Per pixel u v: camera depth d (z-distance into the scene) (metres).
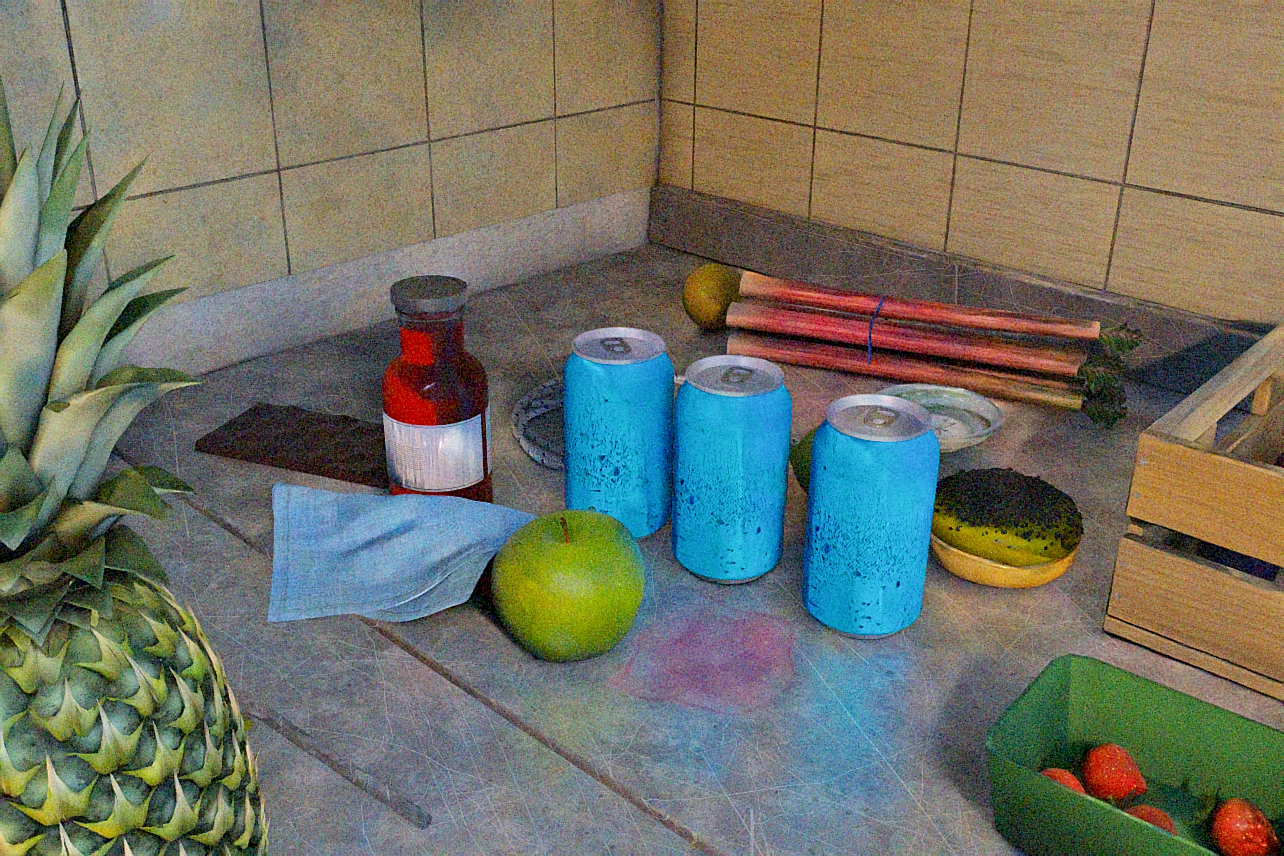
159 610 0.417
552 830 0.551
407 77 1.076
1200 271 0.973
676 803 0.568
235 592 0.723
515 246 1.226
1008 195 1.067
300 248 1.049
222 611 0.705
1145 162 0.978
